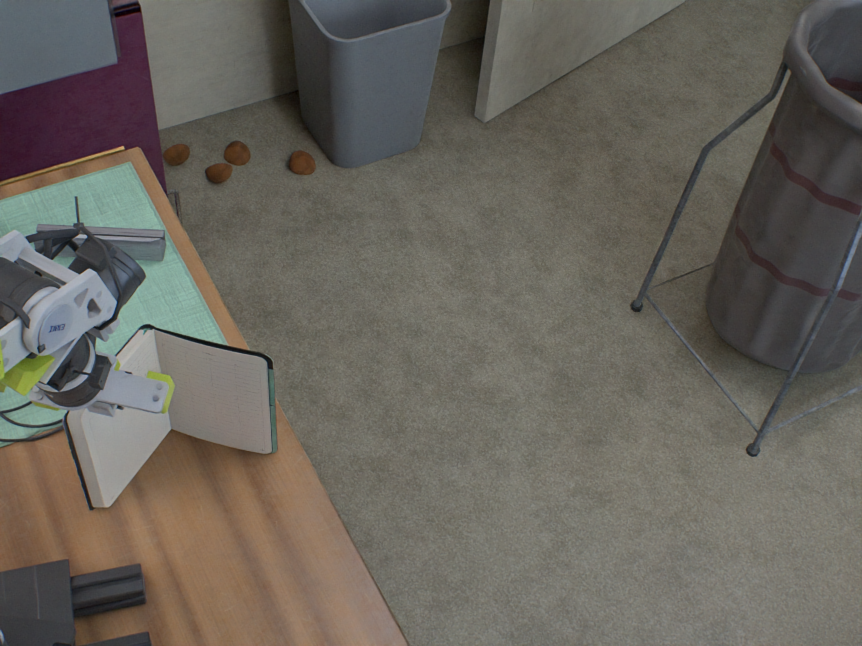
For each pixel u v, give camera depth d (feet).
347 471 7.555
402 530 7.313
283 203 9.029
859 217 6.480
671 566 7.285
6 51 4.882
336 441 7.693
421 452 7.686
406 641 3.699
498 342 8.313
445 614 6.978
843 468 7.839
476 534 7.331
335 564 3.843
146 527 3.880
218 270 8.554
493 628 6.943
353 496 7.441
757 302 7.506
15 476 3.966
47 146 5.922
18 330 2.710
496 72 9.367
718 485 7.685
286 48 9.482
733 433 7.957
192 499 3.958
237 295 8.418
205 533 3.881
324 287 8.522
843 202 6.617
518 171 9.439
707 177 9.550
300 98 9.437
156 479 3.997
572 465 7.704
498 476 7.611
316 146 9.458
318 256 8.709
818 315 6.847
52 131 5.869
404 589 7.061
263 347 8.139
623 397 8.084
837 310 7.270
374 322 8.349
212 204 8.969
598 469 7.698
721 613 7.108
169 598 3.728
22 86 5.046
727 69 10.463
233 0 8.875
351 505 7.399
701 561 7.322
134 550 3.824
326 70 8.530
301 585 3.788
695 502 7.591
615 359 8.290
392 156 9.446
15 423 4.078
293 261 8.660
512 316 8.474
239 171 9.216
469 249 8.861
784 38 10.812
